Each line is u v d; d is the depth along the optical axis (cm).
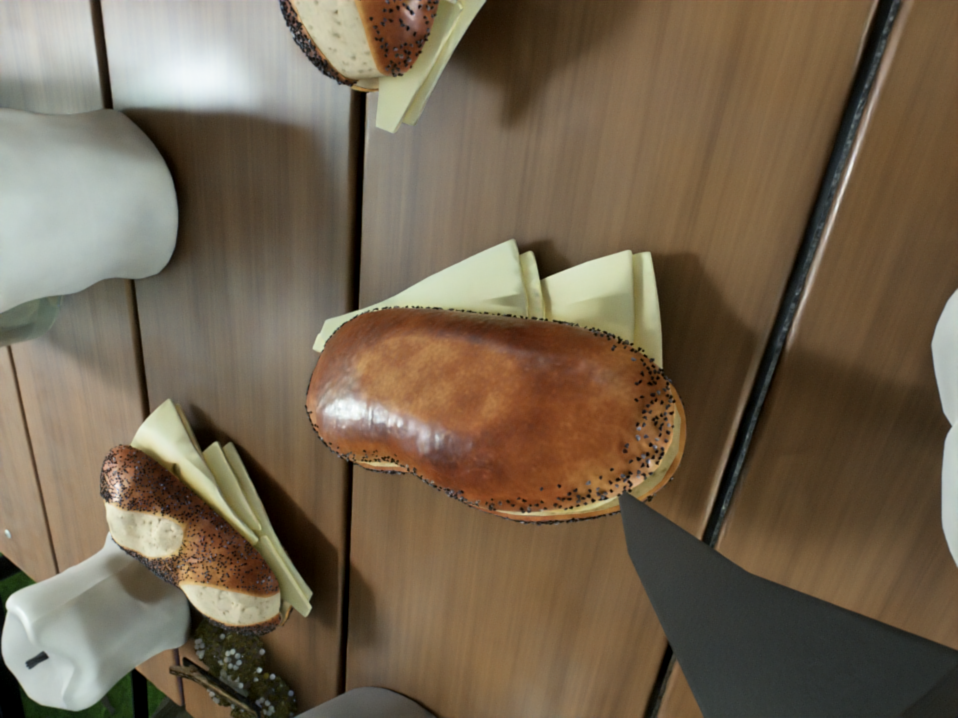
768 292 16.6
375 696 30.3
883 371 15.7
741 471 18.5
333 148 22.6
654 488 16.3
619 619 22.4
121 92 27.8
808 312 16.2
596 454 15.5
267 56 22.9
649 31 16.1
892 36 13.7
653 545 7.7
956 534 9.8
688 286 17.6
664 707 22.6
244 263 27.0
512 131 18.9
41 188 23.4
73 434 40.7
